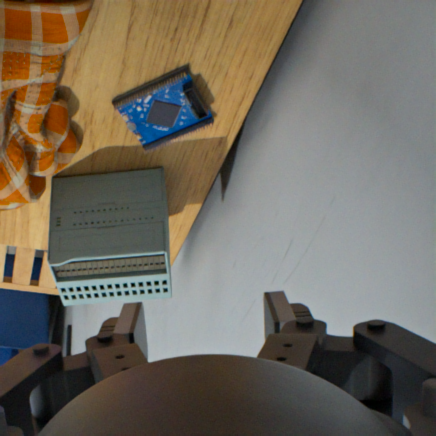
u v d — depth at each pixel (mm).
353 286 414
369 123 413
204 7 493
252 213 592
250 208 598
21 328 1961
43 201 682
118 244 606
